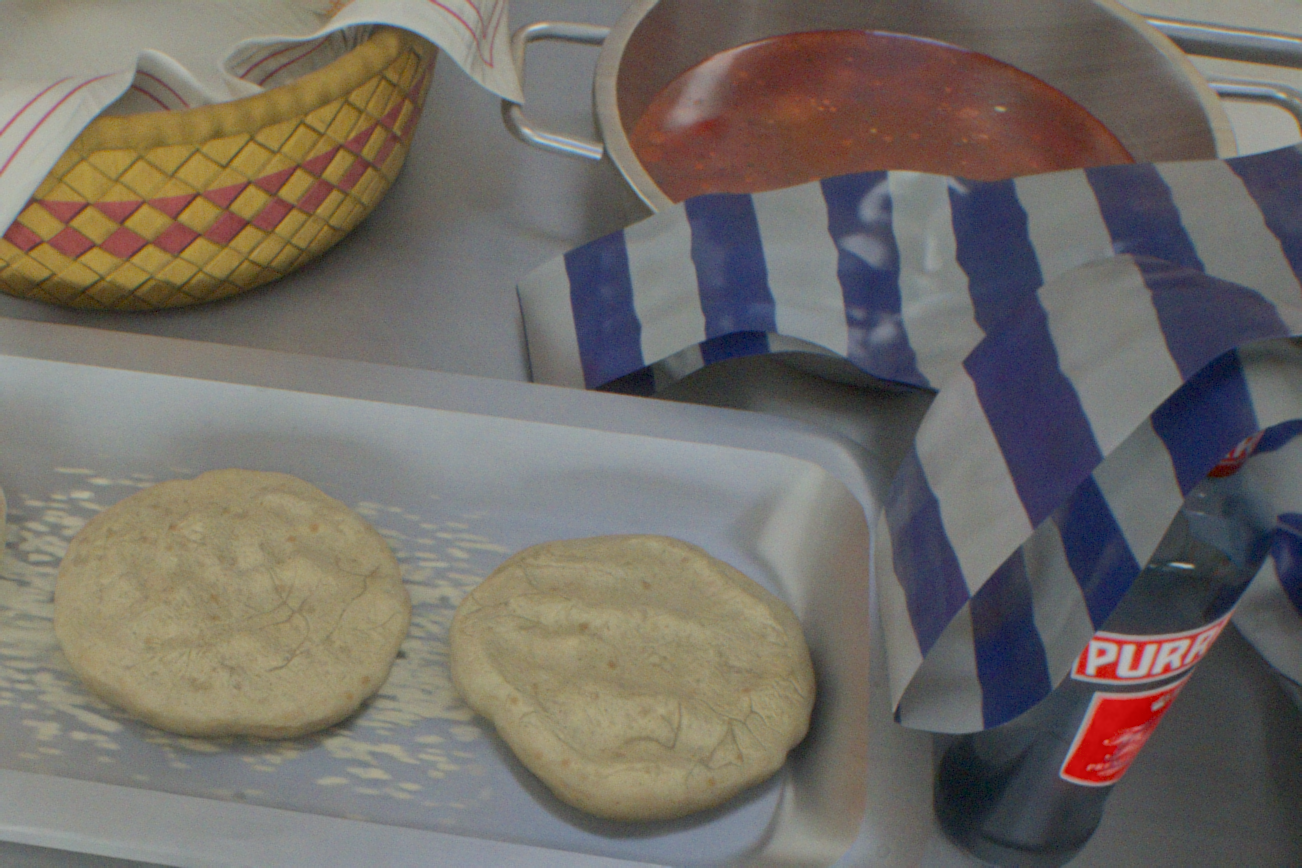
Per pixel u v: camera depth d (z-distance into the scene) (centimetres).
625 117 58.2
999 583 41.0
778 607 47.7
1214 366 33.2
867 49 62.0
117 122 48.7
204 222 52.1
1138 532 34.9
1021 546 40.2
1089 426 34.4
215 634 46.6
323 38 52.6
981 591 41.4
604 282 52.4
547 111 61.6
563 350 52.9
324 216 54.8
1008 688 39.7
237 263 54.3
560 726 45.3
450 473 51.4
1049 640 38.6
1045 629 38.8
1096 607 36.6
